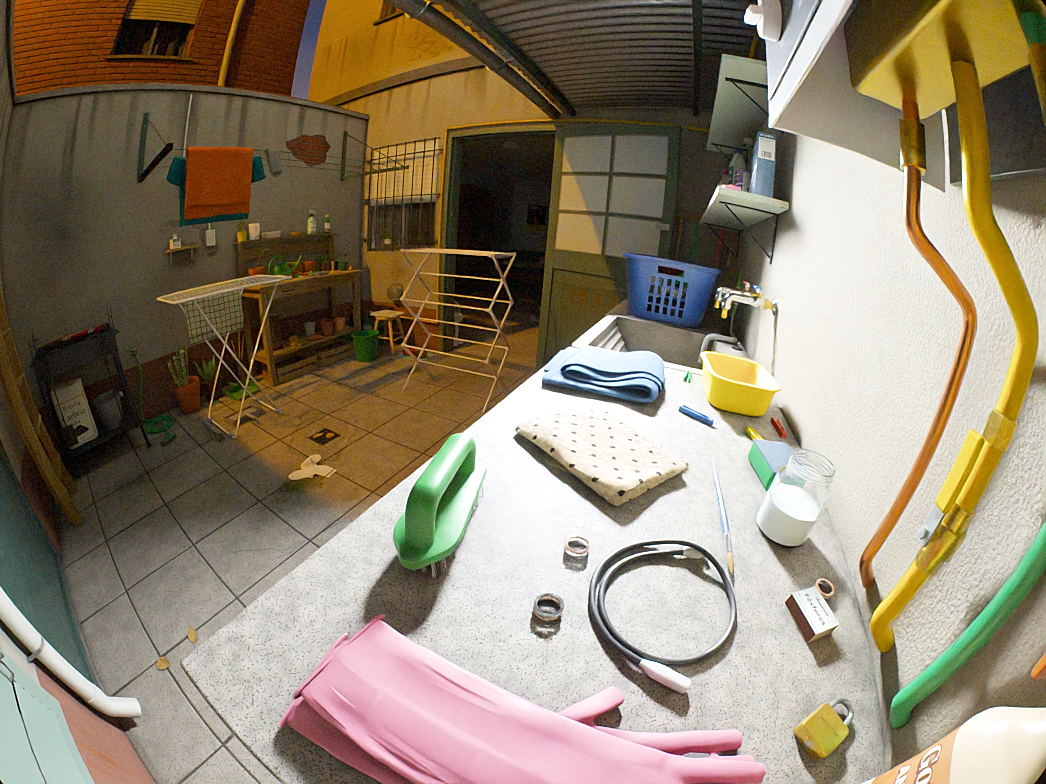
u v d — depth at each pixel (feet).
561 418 1.880
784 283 2.675
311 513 4.684
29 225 2.093
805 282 2.145
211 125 5.399
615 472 1.452
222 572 3.334
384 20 8.064
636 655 0.747
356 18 8.392
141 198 4.559
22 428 1.916
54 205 2.541
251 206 7.440
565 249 8.658
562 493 1.411
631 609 0.914
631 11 3.186
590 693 0.675
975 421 0.474
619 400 2.275
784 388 2.352
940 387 0.663
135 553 2.981
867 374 1.187
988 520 0.342
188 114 4.668
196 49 5.902
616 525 1.252
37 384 3.042
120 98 2.879
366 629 0.704
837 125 0.669
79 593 1.920
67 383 3.581
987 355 0.440
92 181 3.227
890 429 0.939
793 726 0.481
